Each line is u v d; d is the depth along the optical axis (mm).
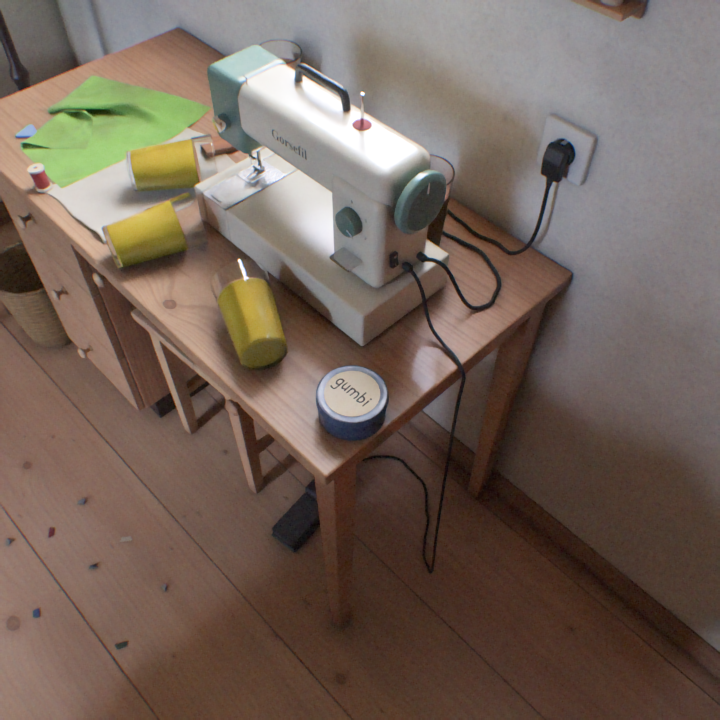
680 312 1071
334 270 1074
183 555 1667
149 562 1656
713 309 1026
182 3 1597
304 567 1652
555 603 1607
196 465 1813
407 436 1872
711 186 925
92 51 2091
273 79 1030
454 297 1146
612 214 1063
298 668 1517
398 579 1637
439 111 1204
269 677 1505
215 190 1184
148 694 1483
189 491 1768
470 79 1117
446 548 1684
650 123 938
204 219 1236
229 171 1215
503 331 1107
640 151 971
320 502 1138
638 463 1333
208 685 1495
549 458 1537
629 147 980
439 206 959
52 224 1263
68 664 1517
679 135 918
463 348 1082
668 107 908
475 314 1124
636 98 933
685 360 1116
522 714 1467
